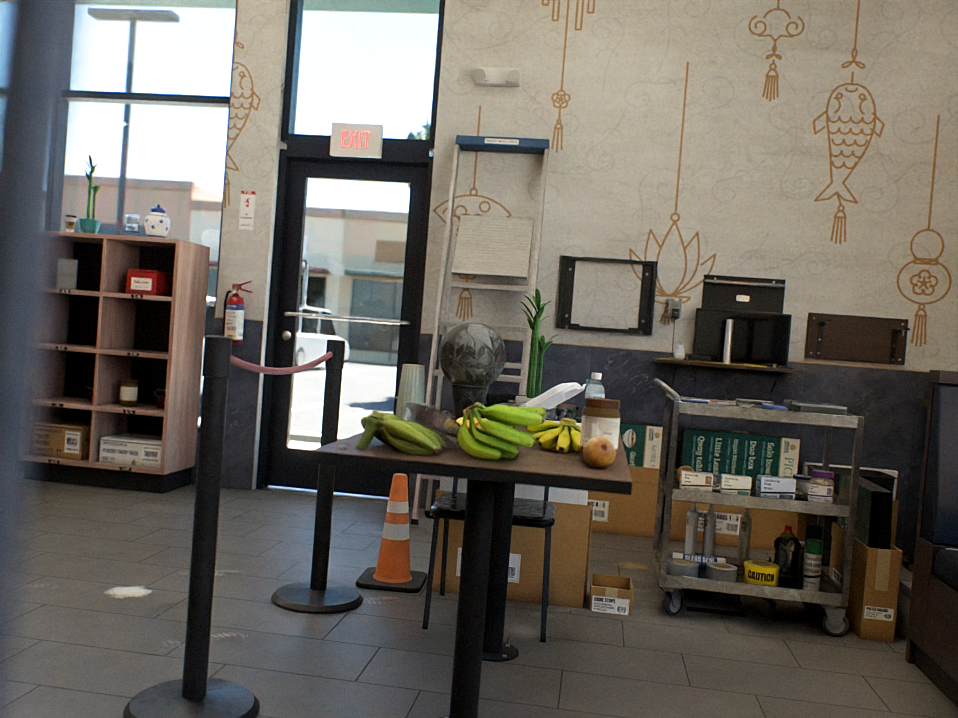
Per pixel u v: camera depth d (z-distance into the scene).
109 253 5.189
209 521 2.308
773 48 5.017
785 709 2.665
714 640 3.262
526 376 4.861
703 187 5.081
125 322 5.424
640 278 5.138
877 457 4.958
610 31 5.142
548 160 5.202
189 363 5.321
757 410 3.415
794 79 5.003
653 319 5.131
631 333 5.117
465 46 5.261
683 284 5.104
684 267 5.102
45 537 3.987
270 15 5.426
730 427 5.067
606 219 5.160
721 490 3.486
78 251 5.585
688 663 2.998
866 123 4.953
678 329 5.112
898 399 4.938
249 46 5.447
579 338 5.191
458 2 5.263
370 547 4.262
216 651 2.779
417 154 5.371
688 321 5.103
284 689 2.530
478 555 2.292
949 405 3.083
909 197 4.927
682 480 3.501
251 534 4.339
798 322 5.019
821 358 4.985
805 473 4.900
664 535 3.467
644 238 5.131
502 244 5.121
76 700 2.356
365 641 2.970
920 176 4.917
